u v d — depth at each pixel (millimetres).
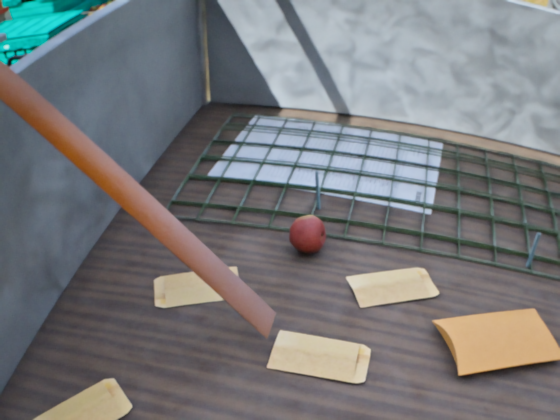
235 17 1038
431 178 1058
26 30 2458
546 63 995
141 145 978
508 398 749
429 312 835
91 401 713
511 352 770
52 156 707
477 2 923
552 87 1036
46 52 606
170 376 748
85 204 838
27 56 596
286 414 720
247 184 1017
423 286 860
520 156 1138
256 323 746
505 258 923
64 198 771
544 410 741
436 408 735
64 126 569
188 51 1054
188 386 739
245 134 1137
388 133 1164
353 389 747
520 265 915
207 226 937
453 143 1149
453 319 806
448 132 1190
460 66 1052
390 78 1110
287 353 772
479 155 1134
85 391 726
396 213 979
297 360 766
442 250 923
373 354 782
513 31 956
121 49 791
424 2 948
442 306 844
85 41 683
